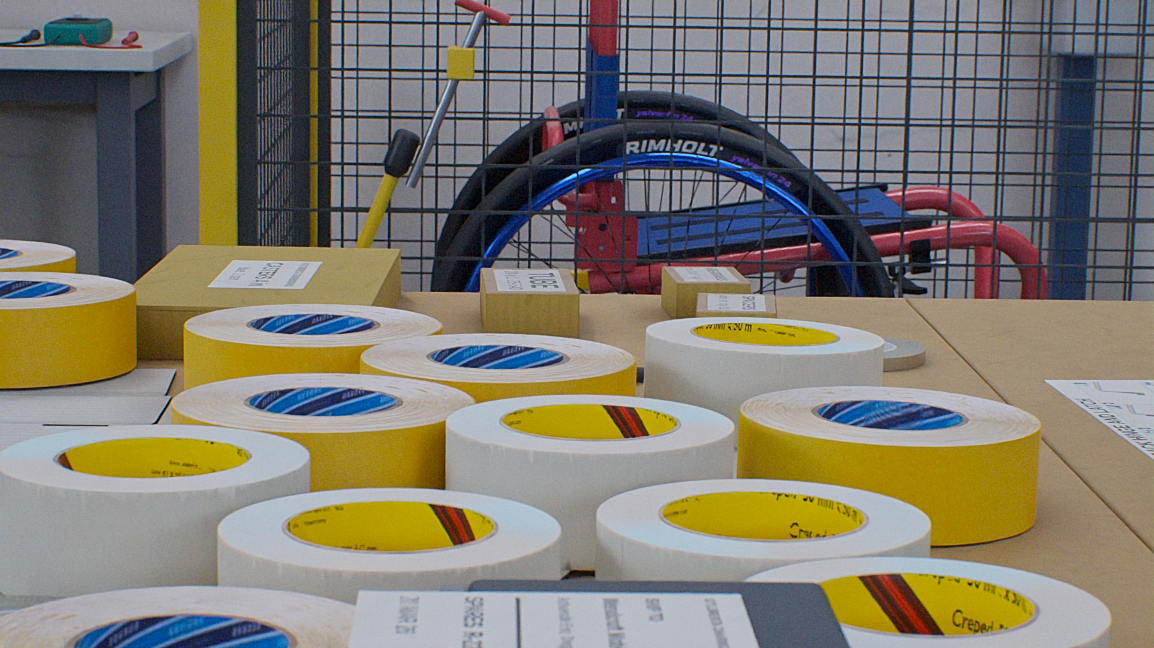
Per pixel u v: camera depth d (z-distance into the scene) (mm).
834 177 4354
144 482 1011
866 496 1023
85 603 868
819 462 1151
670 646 728
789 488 1034
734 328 1419
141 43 3932
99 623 845
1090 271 4395
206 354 1370
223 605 868
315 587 905
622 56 4309
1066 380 1549
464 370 1279
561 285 1687
